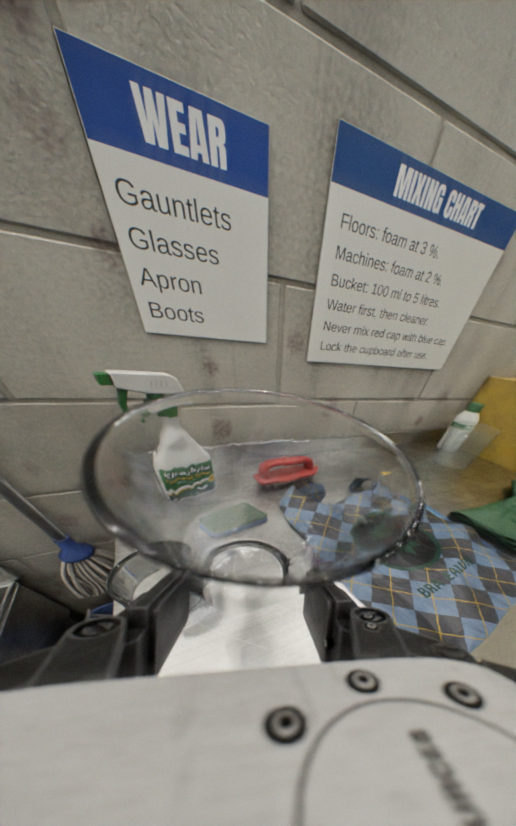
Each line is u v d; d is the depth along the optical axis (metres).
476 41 0.309
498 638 1.123
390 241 0.427
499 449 0.827
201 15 0.238
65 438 0.467
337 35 0.273
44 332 0.355
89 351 0.388
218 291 0.391
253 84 0.275
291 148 0.317
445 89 0.328
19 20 0.213
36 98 0.238
